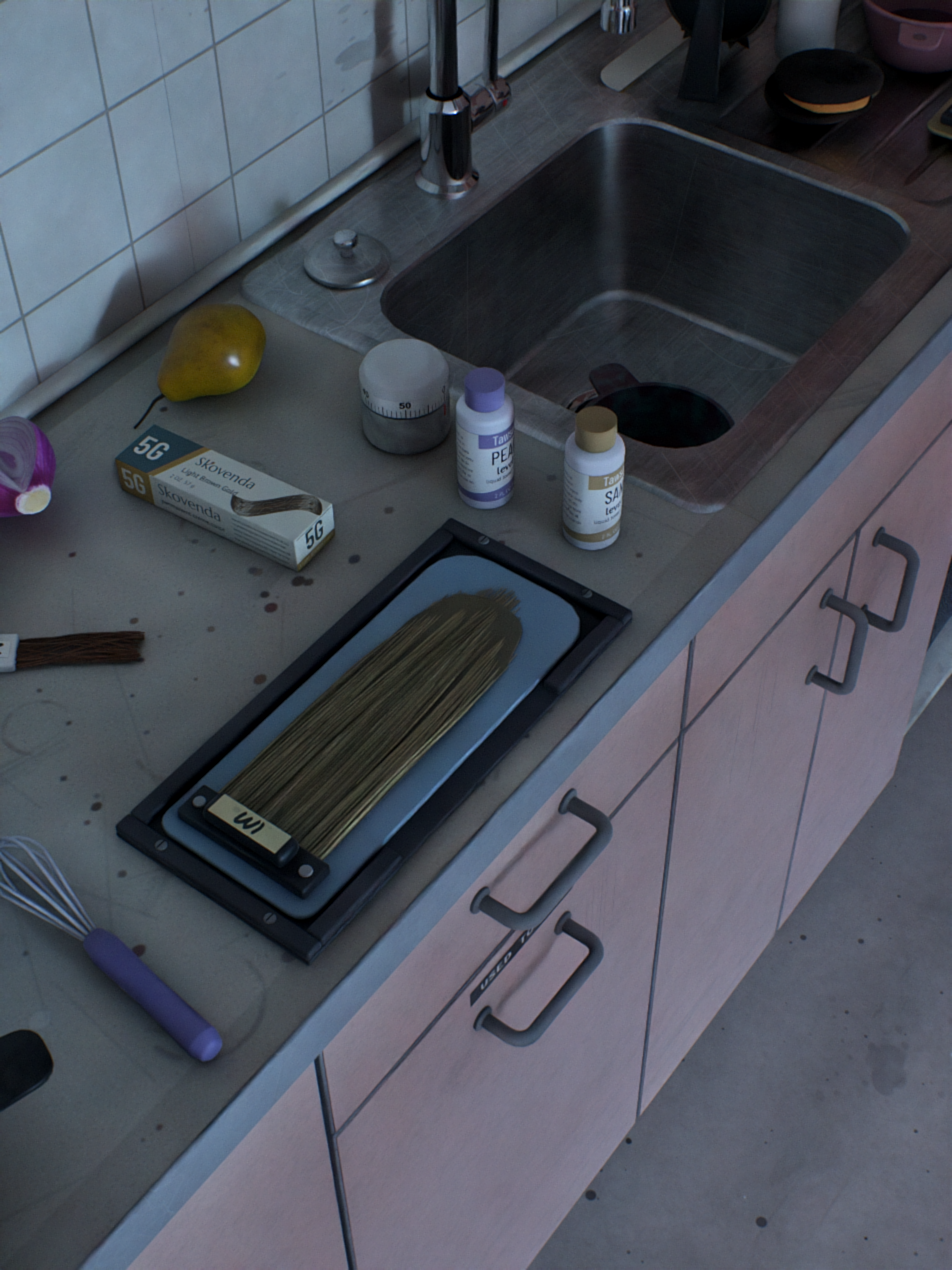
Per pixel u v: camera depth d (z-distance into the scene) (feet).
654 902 4.691
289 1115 3.288
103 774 3.395
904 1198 5.864
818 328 4.982
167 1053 2.984
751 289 5.051
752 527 3.828
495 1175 4.614
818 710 5.219
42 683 3.556
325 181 4.695
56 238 3.972
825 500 4.328
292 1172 3.429
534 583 3.706
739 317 5.135
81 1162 2.852
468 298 4.759
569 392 5.014
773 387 4.137
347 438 4.051
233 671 3.570
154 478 3.835
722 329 5.190
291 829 3.242
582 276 5.210
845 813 6.208
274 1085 3.018
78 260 4.061
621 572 3.742
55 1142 2.877
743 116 4.981
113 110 3.939
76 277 4.081
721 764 4.623
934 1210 5.834
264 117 4.374
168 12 3.942
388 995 3.425
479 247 4.704
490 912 3.563
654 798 4.273
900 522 5.020
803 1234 5.786
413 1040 3.653
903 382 4.213
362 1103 3.592
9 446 3.813
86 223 4.029
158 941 3.136
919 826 6.897
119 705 3.513
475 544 3.759
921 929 6.575
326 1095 3.408
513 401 4.118
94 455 4.026
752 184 4.846
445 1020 3.758
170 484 3.815
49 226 3.937
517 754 3.411
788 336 5.064
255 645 3.617
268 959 3.106
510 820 3.375
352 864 3.206
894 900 6.665
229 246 4.488
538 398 4.124
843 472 4.346
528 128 4.919
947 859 6.788
